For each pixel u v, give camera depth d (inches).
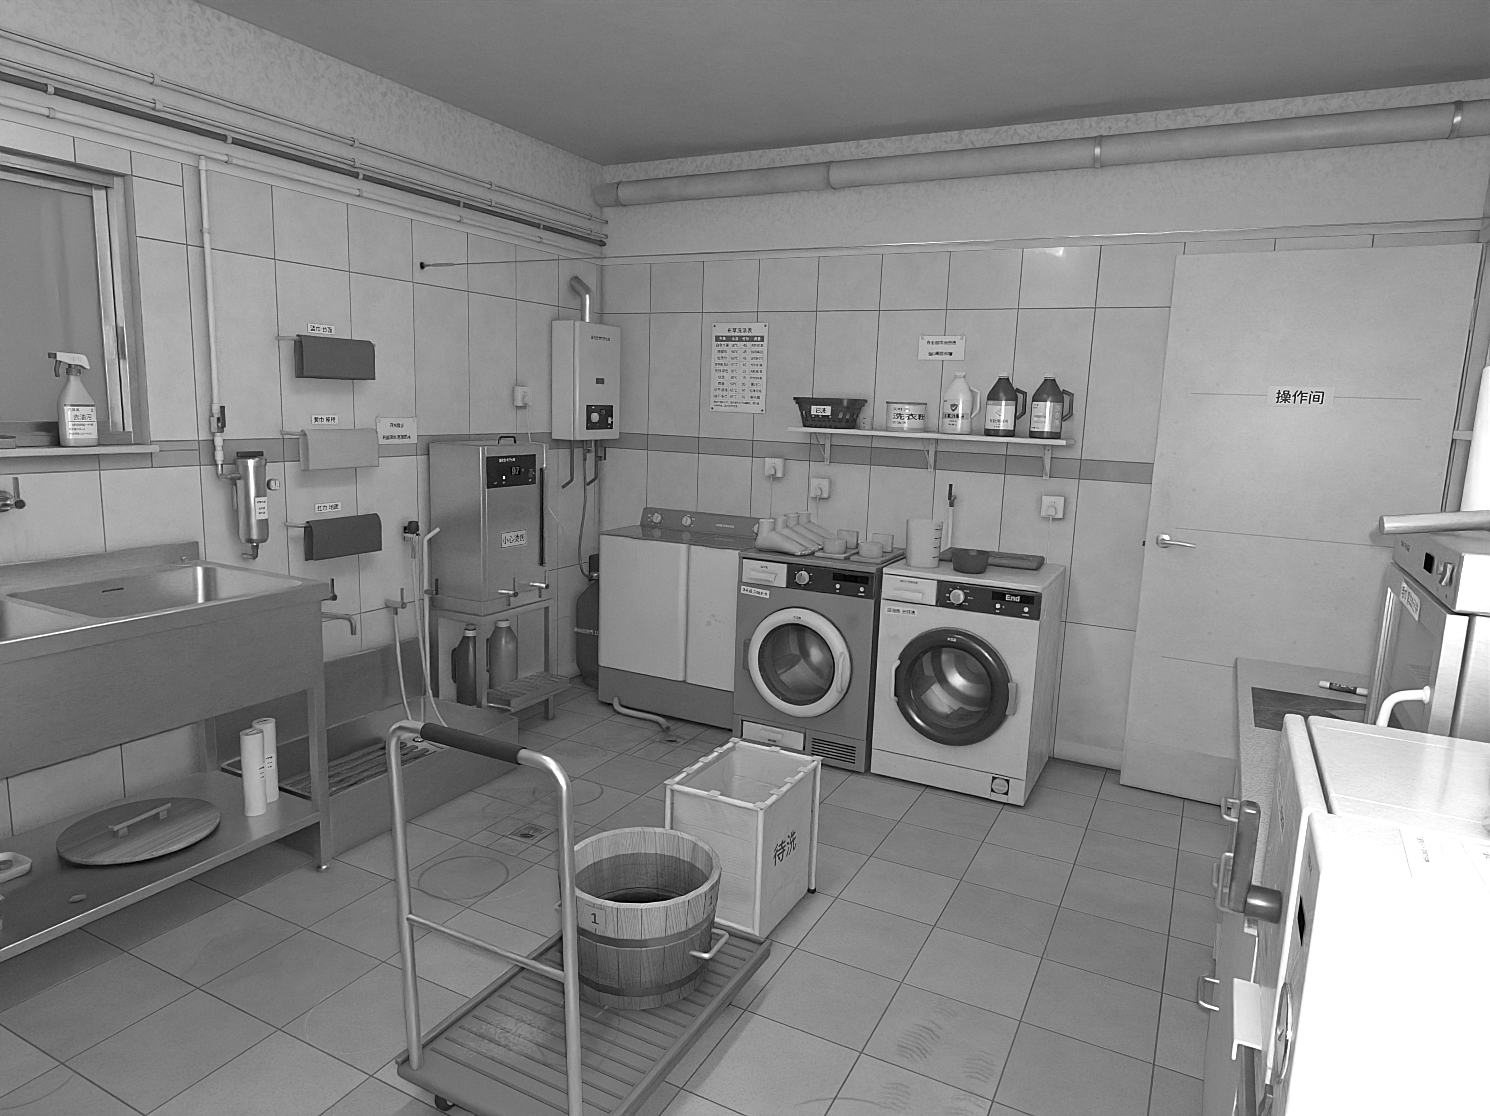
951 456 157.89
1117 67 120.64
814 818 108.95
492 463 146.67
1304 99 128.99
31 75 96.50
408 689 150.19
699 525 175.92
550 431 176.44
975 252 151.76
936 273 155.09
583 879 88.66
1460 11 100.72
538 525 158.36
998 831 128.40
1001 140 147.86
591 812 129.69
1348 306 123.49
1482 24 103.77
